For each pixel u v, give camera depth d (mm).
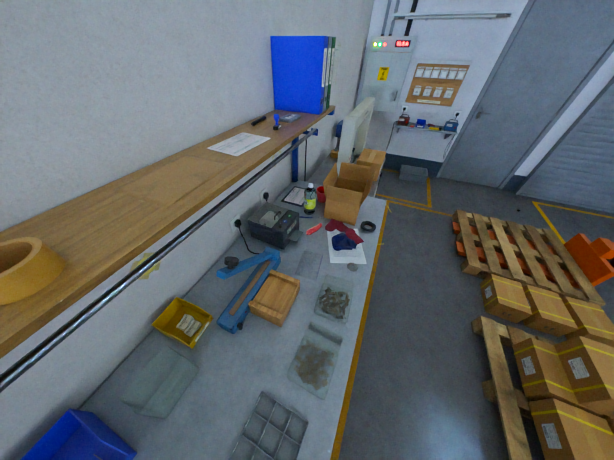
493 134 2845
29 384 531
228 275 691
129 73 536
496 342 1430
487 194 3105
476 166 3160
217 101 819
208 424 633
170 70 626
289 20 1092
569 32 2098
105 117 518
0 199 406
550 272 1897
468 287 1904
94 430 560
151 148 641
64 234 406
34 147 427
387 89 2859
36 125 421
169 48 605
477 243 2305
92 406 661
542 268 1981
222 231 1091
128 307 724
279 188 1587
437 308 1749
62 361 585
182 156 689
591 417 1016
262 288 916
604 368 1031
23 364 369
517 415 1146
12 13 359
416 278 1974
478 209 2817
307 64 989
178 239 610
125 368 740
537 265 1939
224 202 754
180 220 458
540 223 2603
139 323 785
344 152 1530
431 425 1207
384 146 3525
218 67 778
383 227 2523
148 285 773
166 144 681
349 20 1927
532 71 2358
